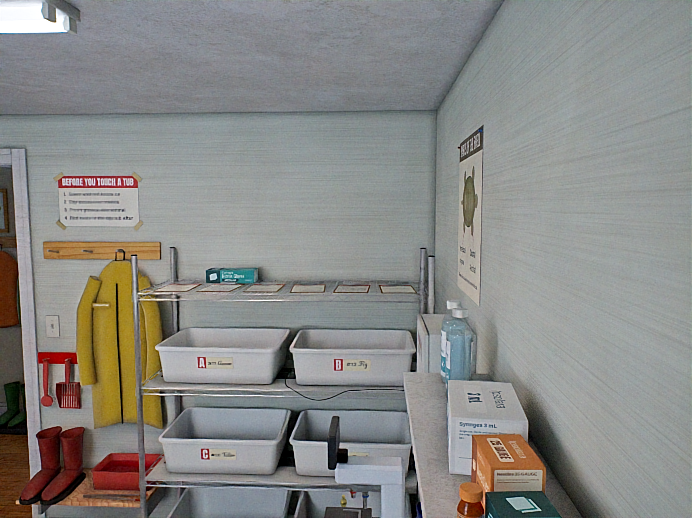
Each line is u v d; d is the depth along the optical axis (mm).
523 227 1065
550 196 900
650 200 570
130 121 2751
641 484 588
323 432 2762
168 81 2034
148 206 2787
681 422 511
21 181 2795
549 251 904
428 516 755
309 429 2765
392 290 2374
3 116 2787
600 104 699
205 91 2210
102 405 2778
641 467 588
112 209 2797
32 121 2780
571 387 799
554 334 877
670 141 532
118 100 2397
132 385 2752
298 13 1320
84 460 2939
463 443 866
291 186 2734
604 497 683
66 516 2976
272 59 1731
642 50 589
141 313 2730
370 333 2707
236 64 1791
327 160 2711
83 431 2781
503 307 1232
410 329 2767
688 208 501
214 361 2391
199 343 2760
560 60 854
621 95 639
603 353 687
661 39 550
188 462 2447
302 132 2705
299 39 1525
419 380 1343
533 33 1004
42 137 2785
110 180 2783
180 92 2229
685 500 504
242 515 2824
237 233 2773
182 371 2413
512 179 1154
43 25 1260
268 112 2703
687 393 501
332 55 1686
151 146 2757
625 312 626
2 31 1275
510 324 1167
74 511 2971
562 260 840
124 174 2778
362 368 2358
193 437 2795
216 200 2763
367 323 2777
